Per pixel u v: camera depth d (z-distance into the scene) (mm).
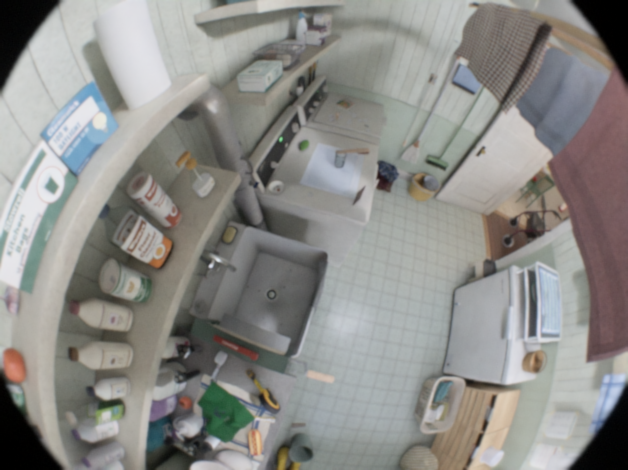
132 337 362
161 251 430
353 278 1854
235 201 1074
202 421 568
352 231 1181
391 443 1135
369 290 1810
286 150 1245
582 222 123
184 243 494
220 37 463
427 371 1467
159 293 427
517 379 686
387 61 1258
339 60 1379
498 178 1677
